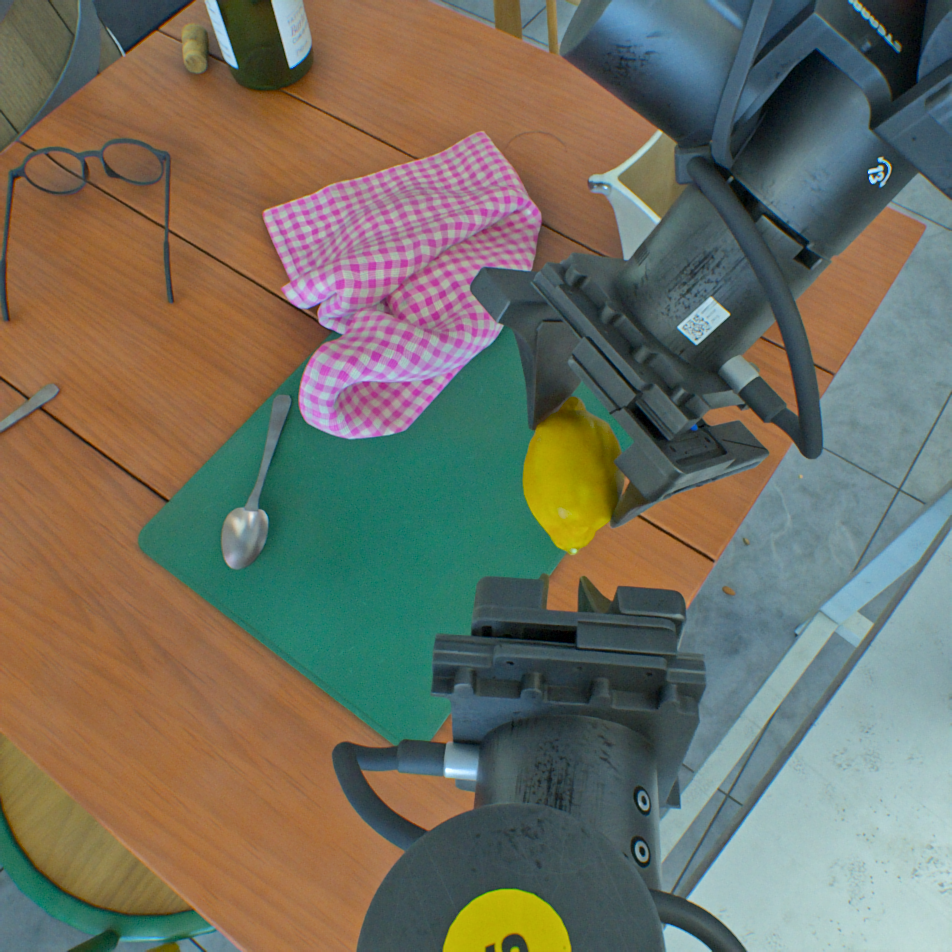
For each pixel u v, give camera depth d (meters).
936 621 0.616
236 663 0.536
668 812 1.071
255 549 0.560
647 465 0.284
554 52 1.039
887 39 0.230
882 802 0.564
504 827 0.164
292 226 0.685
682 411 0.282
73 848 0.770
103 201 0.710
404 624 0.539
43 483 0.596
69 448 0.607
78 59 0.883
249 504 0.567
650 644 0.240
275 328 0.648
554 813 0.165
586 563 0.557
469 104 0.746
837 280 0.651
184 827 0.495
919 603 0.623
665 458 0.278
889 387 1.487
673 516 0.570
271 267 0.673
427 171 0.700
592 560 0.558
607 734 0.246
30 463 0.603
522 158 0.716
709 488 0.578
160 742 0.516
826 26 0.219
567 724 0.246
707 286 0.285
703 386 0.293
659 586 0.549
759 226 0.272
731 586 1.339
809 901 0.540
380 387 0.608
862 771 0.573
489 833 0.164
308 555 0.562
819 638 1.160
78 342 0.648
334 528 0.569
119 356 0.641
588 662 0.235
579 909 0.152
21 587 0.563
